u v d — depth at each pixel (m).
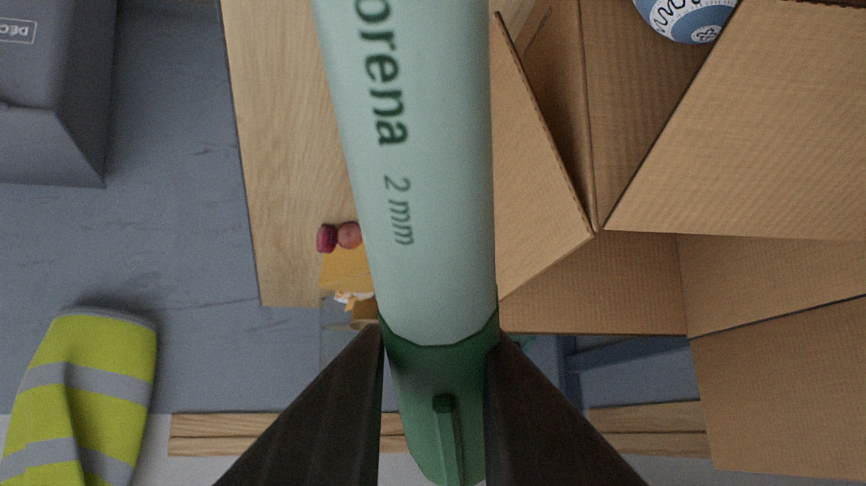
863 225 0.385
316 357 1.724
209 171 1.797
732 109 0.302
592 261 0.800
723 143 0.320
